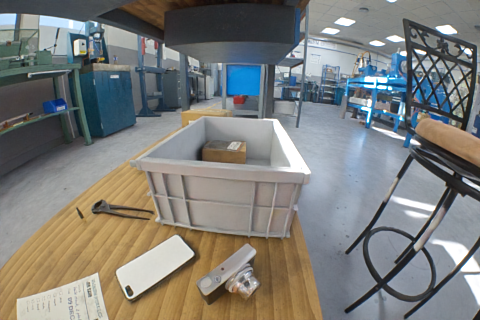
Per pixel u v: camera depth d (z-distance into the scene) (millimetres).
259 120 587
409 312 183
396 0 1842
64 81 1272
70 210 313
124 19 417
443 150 142
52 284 137
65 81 1286
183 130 424
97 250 236
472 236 272
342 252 457
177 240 283
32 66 607
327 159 1177
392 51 5044
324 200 729
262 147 629
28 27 590
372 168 1037
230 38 464
